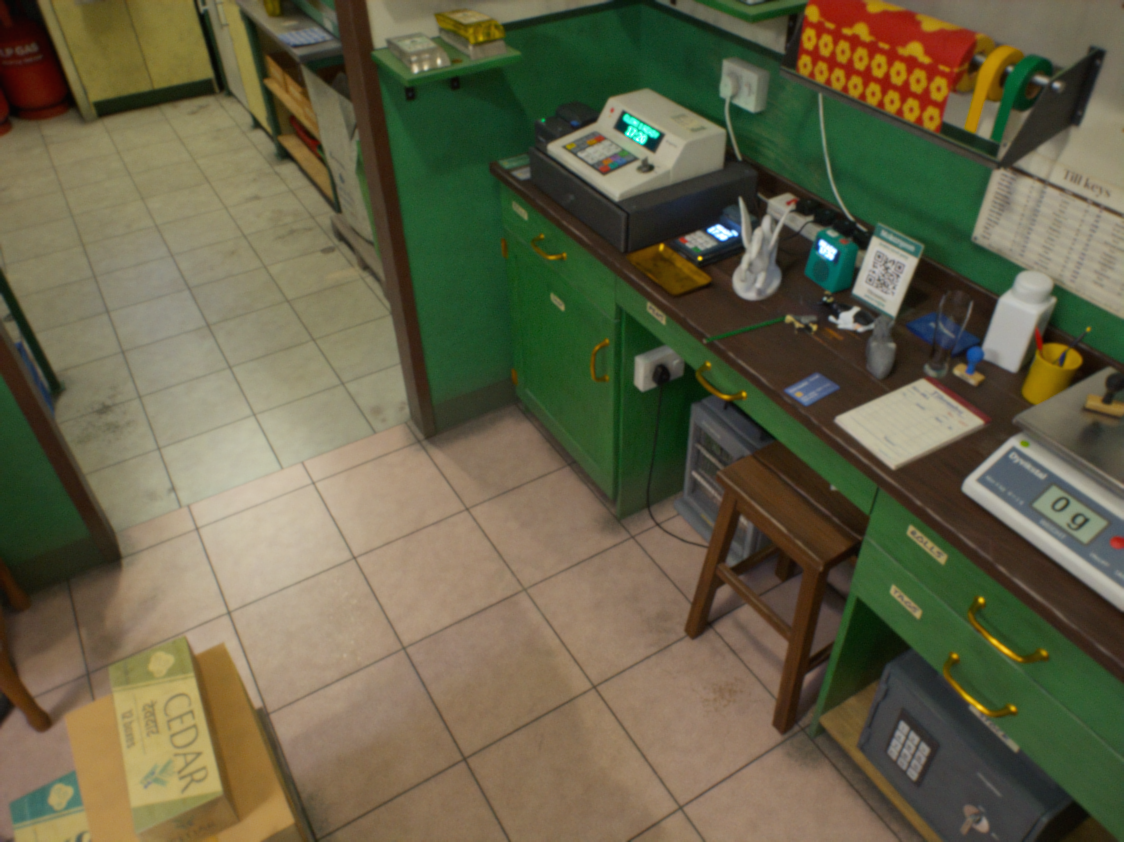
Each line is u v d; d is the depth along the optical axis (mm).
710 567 2000
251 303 3359
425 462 2677
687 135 1915
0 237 3786
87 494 2250
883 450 1416
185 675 1315
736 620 2220
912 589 1461
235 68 4582
